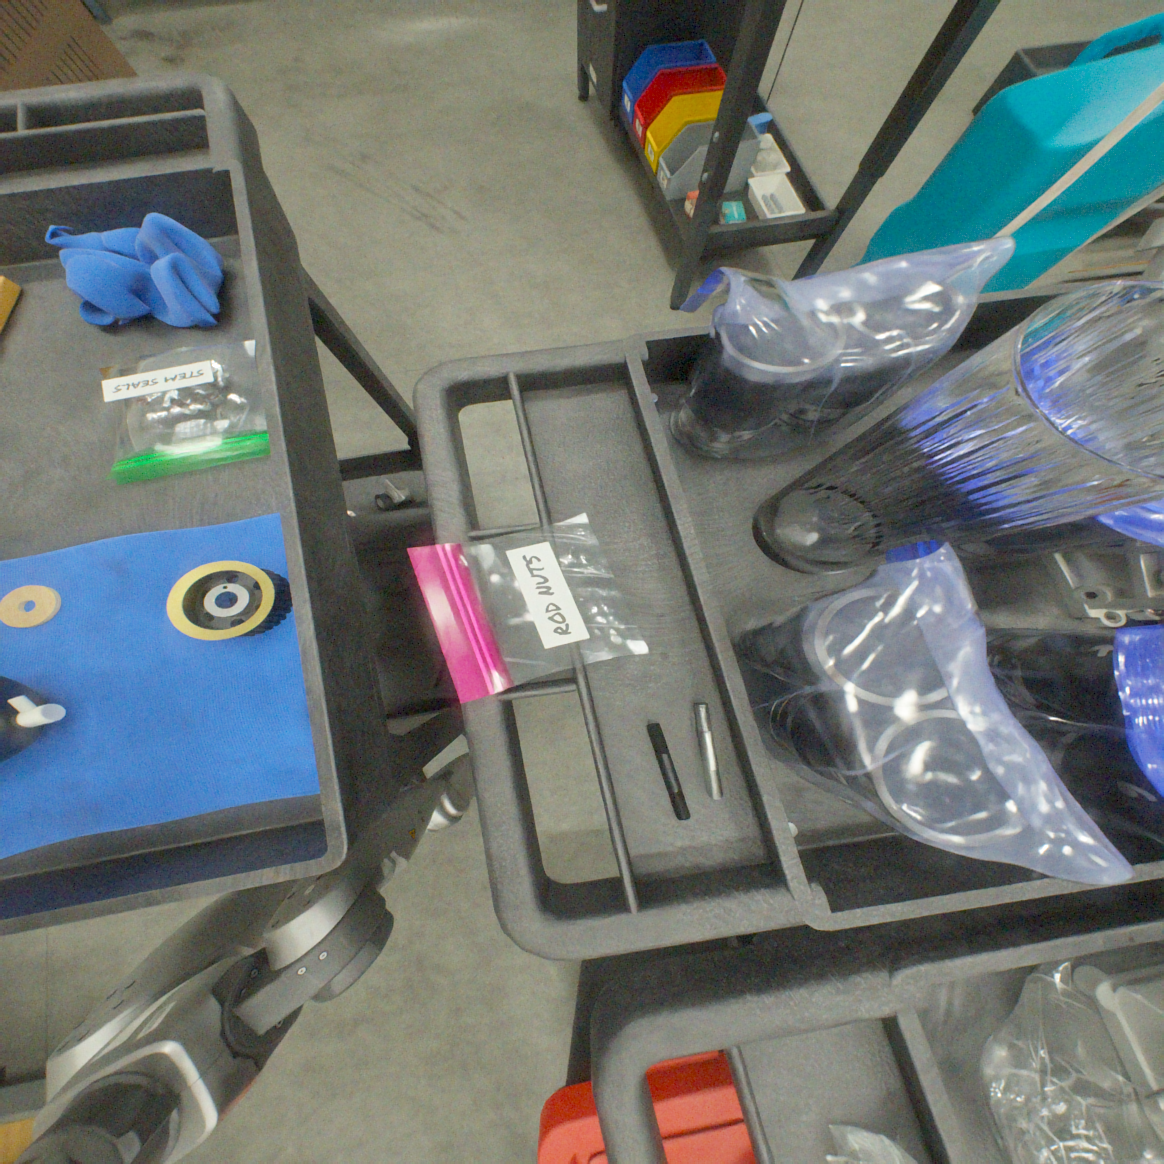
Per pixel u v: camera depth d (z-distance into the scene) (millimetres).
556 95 1605
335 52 1666
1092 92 767
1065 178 803
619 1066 229
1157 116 725
